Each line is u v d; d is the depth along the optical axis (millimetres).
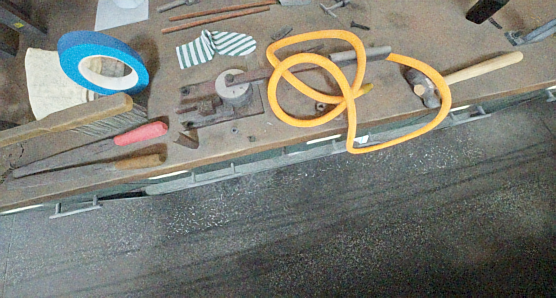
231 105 283
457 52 340
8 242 1024
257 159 473
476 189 1085
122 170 280
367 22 362
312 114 303
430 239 1011
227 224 1051
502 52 340
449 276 955
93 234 1036
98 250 1012
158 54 344
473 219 1036
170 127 300
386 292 941
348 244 1013
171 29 352
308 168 1137
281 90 317
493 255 979
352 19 364
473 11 347
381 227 1035
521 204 1055
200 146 290
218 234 1035
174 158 285
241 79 263
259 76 264
